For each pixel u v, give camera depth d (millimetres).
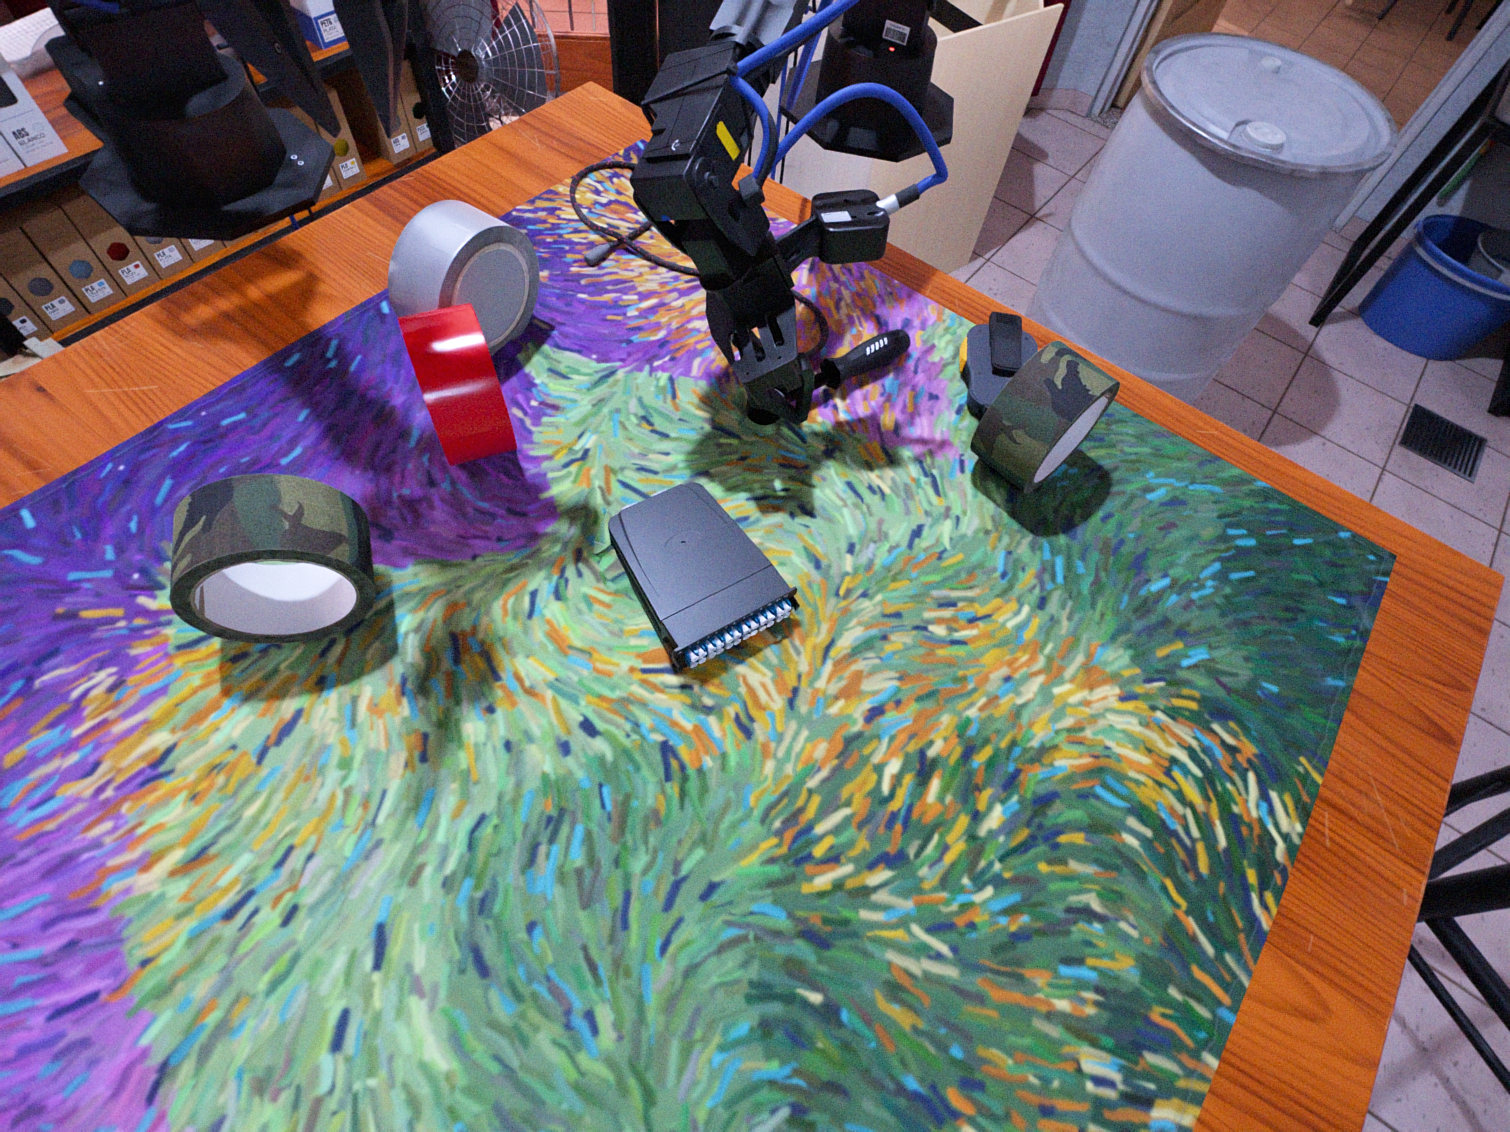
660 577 531
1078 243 1608
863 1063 427
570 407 644
